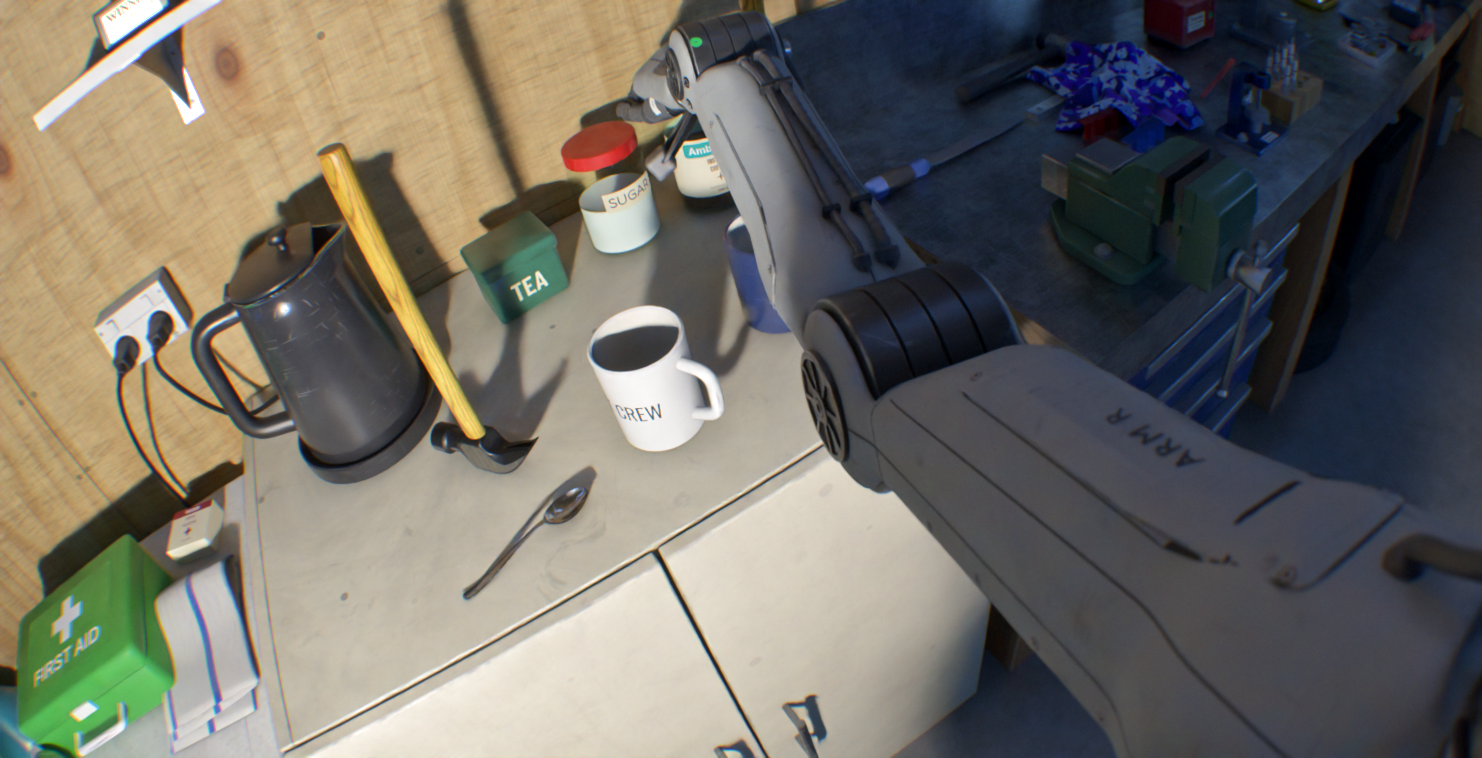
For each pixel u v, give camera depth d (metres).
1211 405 1.237
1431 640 0.086
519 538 0.620
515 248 0.813
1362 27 1.102
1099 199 0.789
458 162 0.880
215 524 0.757
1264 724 0.109
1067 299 0.781
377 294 0.903
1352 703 0.094
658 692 0.683
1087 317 0.757
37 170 0.548
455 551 0.620
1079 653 0.180
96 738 0.506
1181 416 0.201
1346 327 1.715
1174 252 0.743
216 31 0.625
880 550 0.758
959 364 0.287
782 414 0.671
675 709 0.717
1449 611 0.088
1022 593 0.208
